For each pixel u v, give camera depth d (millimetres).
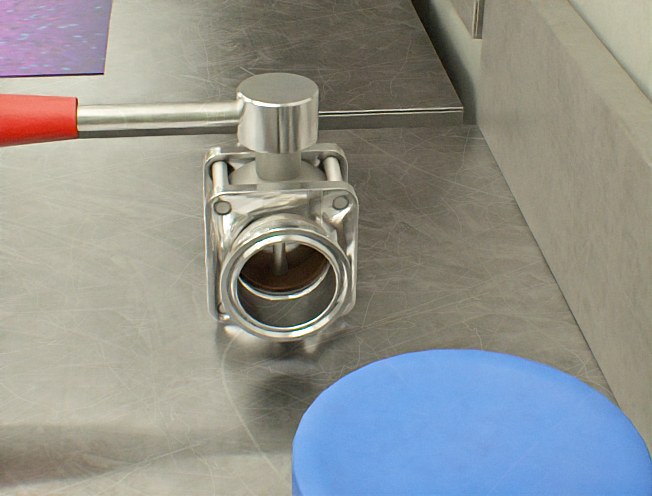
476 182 636
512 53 613
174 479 436
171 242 577
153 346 505
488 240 585
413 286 549
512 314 531
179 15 835
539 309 535
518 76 603
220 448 451
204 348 504
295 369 493
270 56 776
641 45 502
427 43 802
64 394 476
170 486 433
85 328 515
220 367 493
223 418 466
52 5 844
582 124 508
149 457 446
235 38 801
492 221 601
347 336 514
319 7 855
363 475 351
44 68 749
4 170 635
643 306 446
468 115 817
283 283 527
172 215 599
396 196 621
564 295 541
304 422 369
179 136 674
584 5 572
